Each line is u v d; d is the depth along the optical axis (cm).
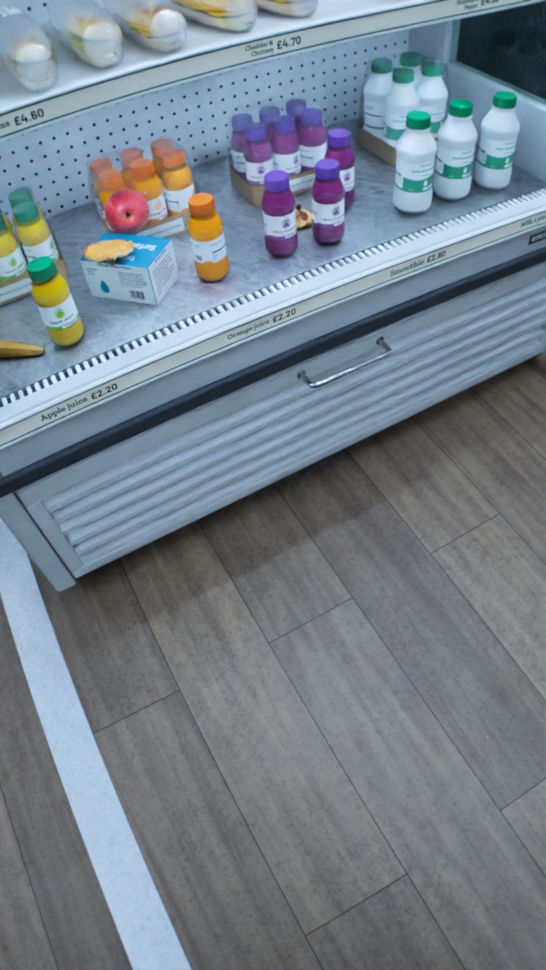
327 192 96.2
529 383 142.6
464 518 122.4
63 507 99.1
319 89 127.6
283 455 117.1
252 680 106.8
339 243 104.9
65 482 93.8
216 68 77.6
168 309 97.6
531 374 144.3
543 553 116.1
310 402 109.6
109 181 98.0
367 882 85.9
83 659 111.4
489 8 88.7
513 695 100.7
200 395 92.9
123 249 92.0
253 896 86.1
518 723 97.8
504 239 101.1
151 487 105.5
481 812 90.2
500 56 156.6
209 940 82.7
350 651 108.4
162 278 97.5
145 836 92.4
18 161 109.4
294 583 117.3
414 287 100.6
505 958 77.8
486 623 109.0
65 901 87.0
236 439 107.0
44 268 83.4
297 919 83.6
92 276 97.9
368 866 87.3
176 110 117.0
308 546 121.8
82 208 121.1
